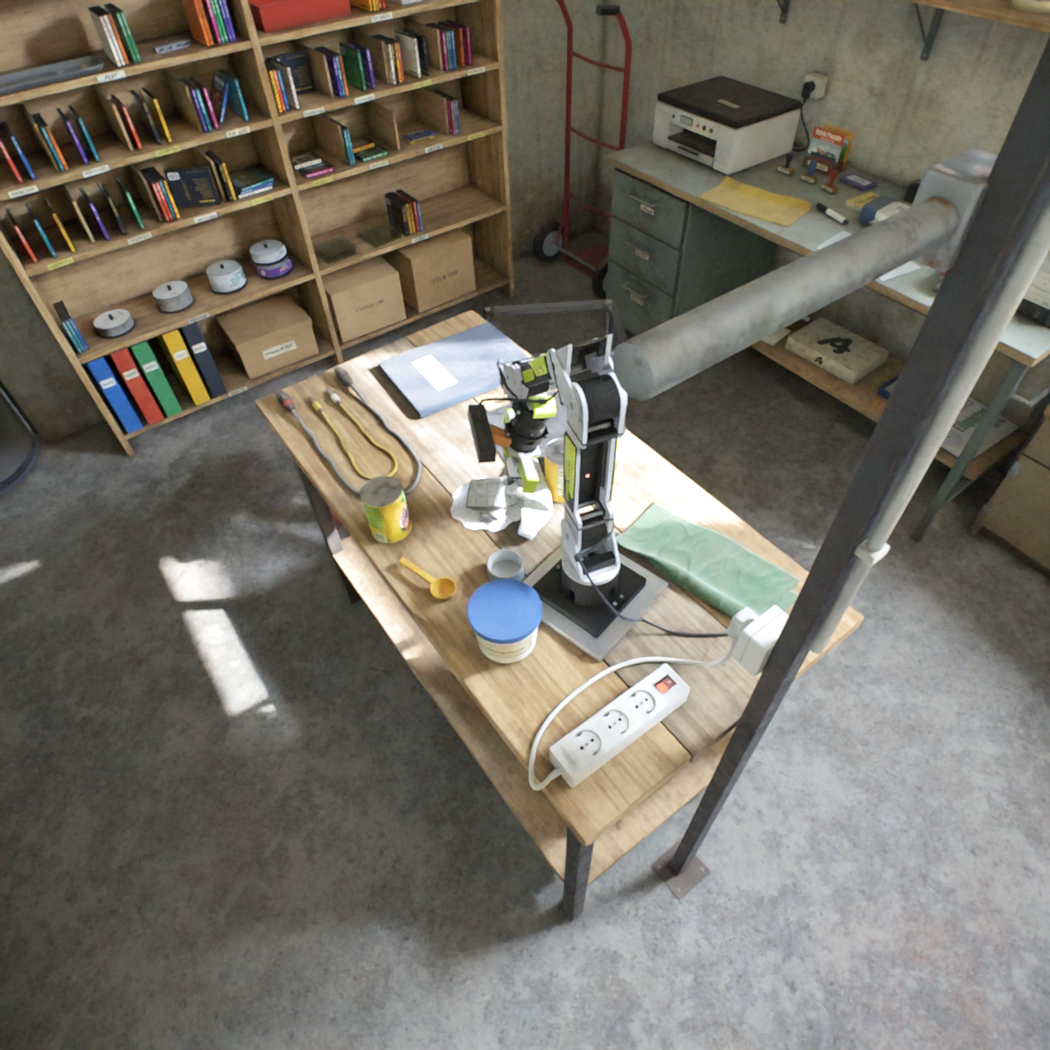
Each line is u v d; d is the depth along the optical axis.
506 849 1.622
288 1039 1.382
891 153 2.255
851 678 1.890
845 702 1.843
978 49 1.915
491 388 1.546
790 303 0.369
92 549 2.275
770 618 0.865
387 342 3.020
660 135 2.486
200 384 2.565
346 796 1.714
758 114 2.247
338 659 1.975
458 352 1.627
